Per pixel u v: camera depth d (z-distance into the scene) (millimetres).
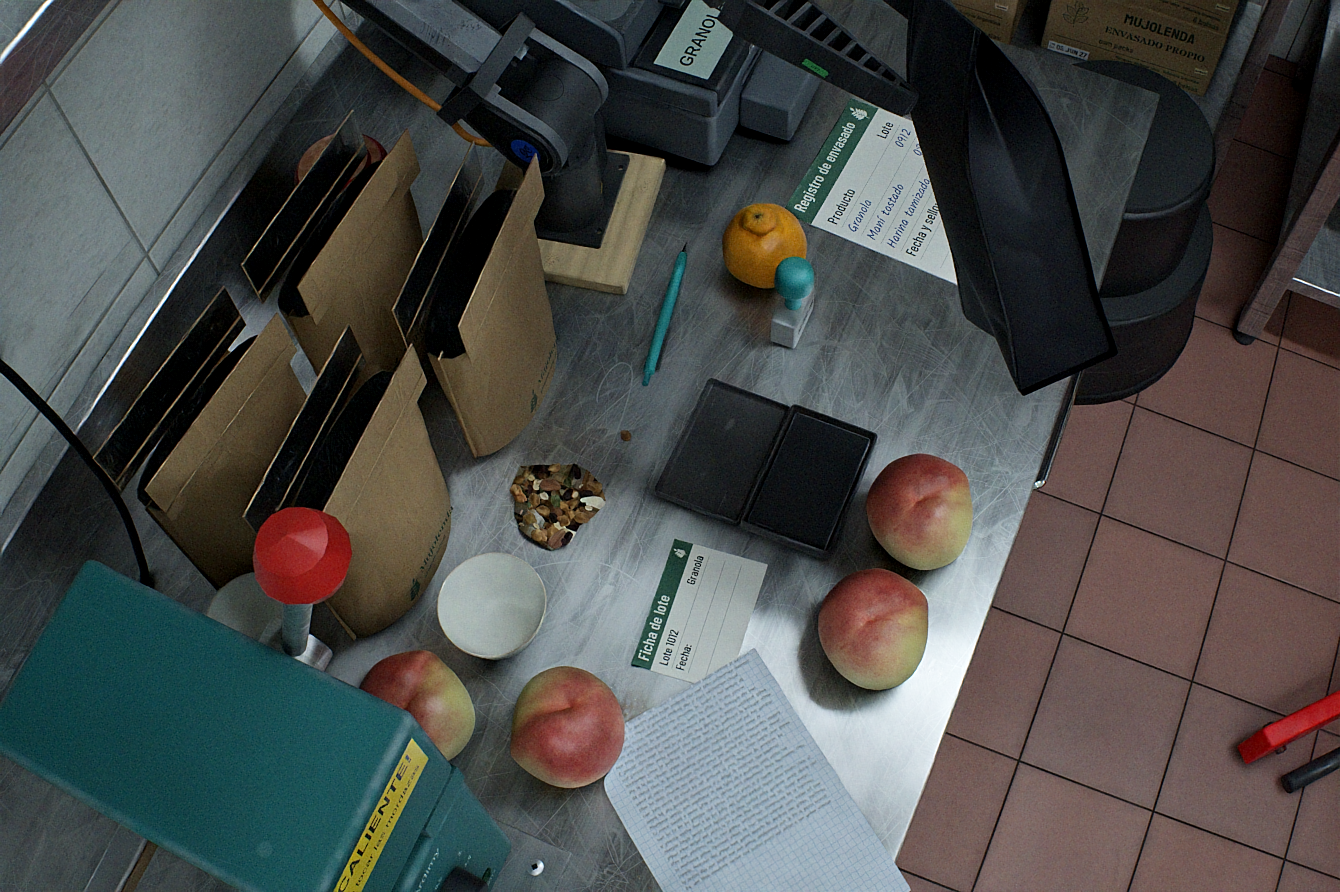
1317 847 1765
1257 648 1904
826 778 967
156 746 654
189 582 1052
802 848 944
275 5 1095
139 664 674
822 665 1007
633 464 1088
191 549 961
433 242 944
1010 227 752
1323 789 1803
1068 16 2172
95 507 1058
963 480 1006
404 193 1012
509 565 1002
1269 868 1756
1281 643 1905
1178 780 1821
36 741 655
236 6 1045
